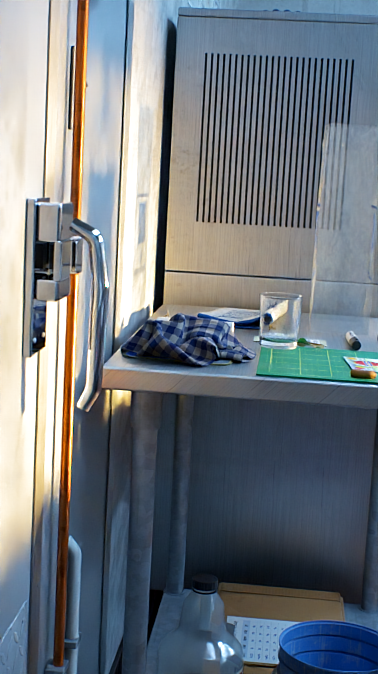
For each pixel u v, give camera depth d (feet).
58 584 5.293
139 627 6.121
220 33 8.327
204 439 8.820
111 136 6.220
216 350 6.020
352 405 5.679
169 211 8.568
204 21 8.325
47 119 4.574
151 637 7.771
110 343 6.692
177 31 8.356
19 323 4.365
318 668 6.075
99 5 5.594
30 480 4.755
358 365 6.098
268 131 8.402
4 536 4.360
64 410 5.159
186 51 8.371
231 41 8.328
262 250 8.546
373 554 8.359
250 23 8.295
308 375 5.772
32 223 4.352
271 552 8.910
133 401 5.936
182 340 6.385
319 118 8.353
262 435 8.770
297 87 8.334
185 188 8.530
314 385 5.681
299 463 8.776
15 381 4.365
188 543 8.965
